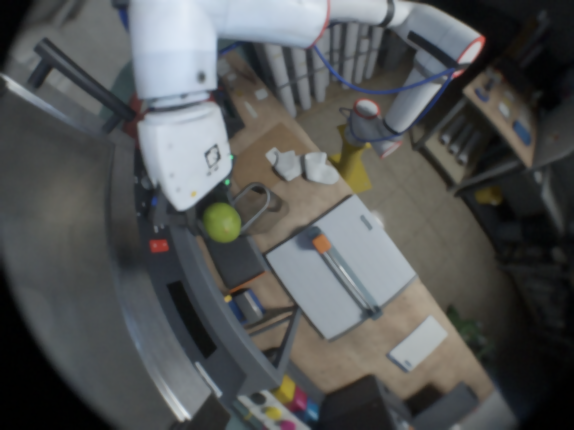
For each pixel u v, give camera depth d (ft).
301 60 3.615
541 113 1.986
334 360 1.007
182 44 0.238
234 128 1.923
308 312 1.202
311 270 1.364
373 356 0.991
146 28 0.166
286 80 3.917
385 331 1.106
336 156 4.906
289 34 0.417
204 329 0.430
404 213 4.179
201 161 0.466
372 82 6.034
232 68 2.775
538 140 1.727
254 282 1.387
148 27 0.167
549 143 1.348
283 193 1.740
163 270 0.470
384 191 4.464
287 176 1.701
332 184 1.749
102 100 0.315
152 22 0.166
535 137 1.754
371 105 2.011
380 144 1.873
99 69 1.095
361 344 1.070
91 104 0.952
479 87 2.271
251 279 1.291
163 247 0.535
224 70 2.776
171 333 0.272
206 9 0.231
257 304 1.234
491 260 3.206
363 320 1.116
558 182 1.488
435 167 4.628
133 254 0.343
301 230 1.584
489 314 2.458
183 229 0.715
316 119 5.534
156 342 0.205
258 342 1.108
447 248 3.641
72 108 0.224
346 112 5.594
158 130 0.295
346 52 4.342
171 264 0.535
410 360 0.894
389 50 5.530
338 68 5.444
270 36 0.406
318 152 1.843
